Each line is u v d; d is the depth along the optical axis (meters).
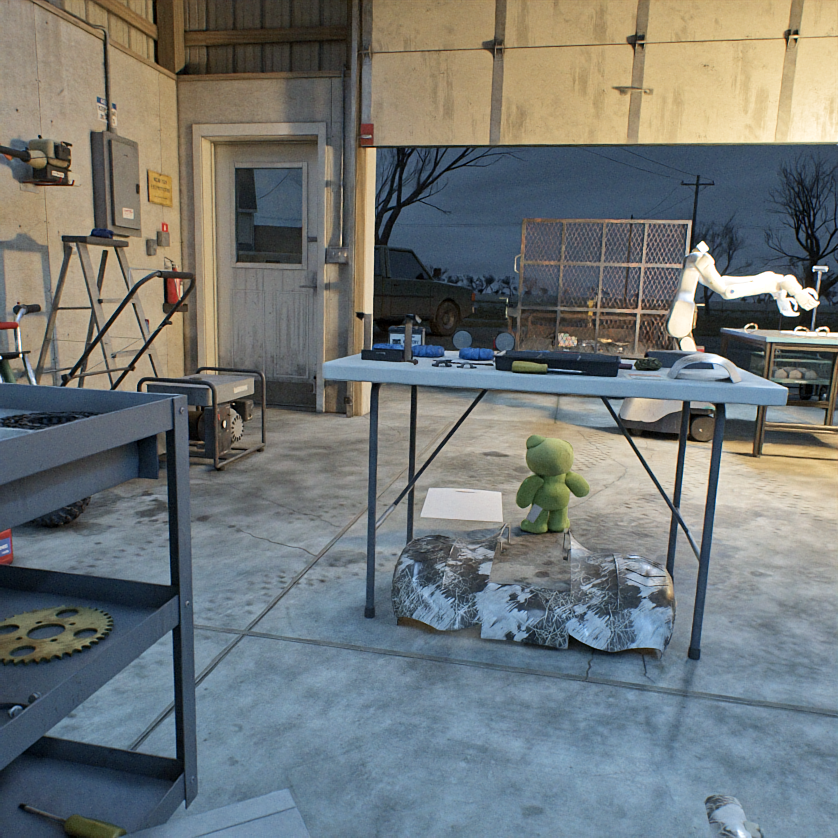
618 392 1.759
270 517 2.936
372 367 1.880
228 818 0.725
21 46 3.836
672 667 1.838
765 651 1.939
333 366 1.901
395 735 1.516
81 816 1.010
